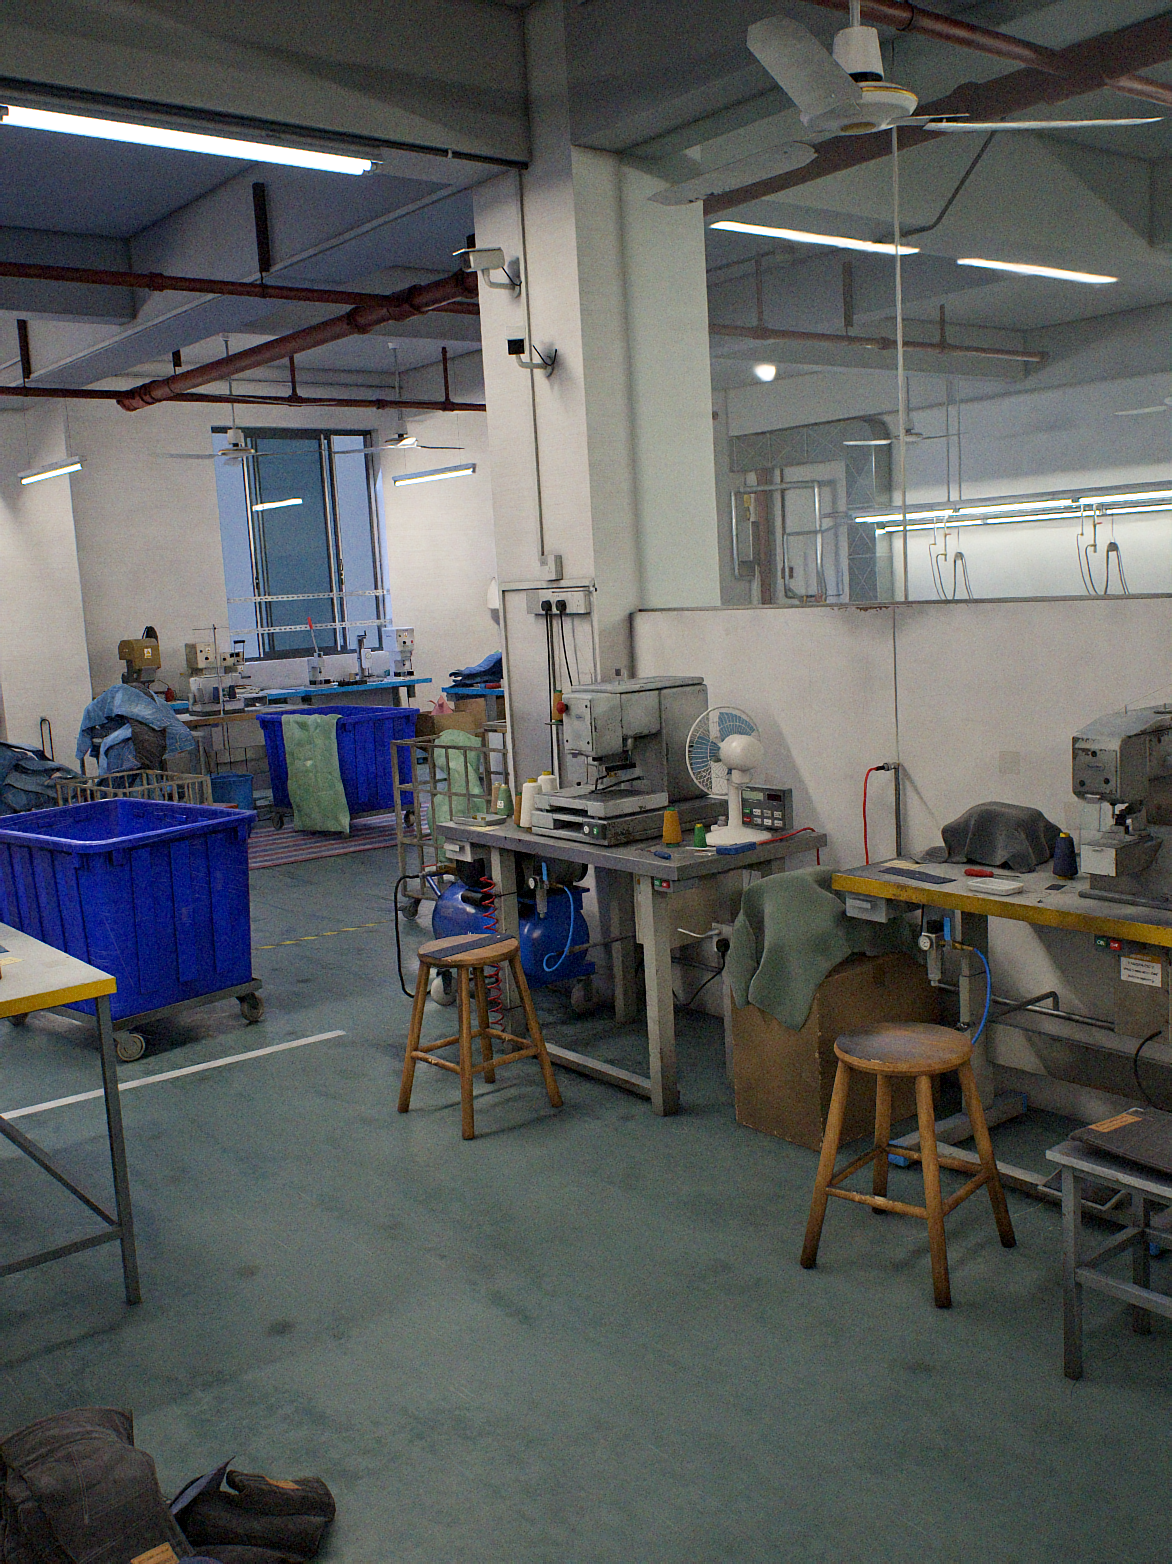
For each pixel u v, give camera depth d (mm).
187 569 12100
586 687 4478
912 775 4304
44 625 10773
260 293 6601
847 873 3748
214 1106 4497
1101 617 3751
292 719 9255
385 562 13320
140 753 8777
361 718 9112
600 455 5081
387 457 13199
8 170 6509
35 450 10640
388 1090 4553
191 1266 3422
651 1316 3072
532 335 5201
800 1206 3561
